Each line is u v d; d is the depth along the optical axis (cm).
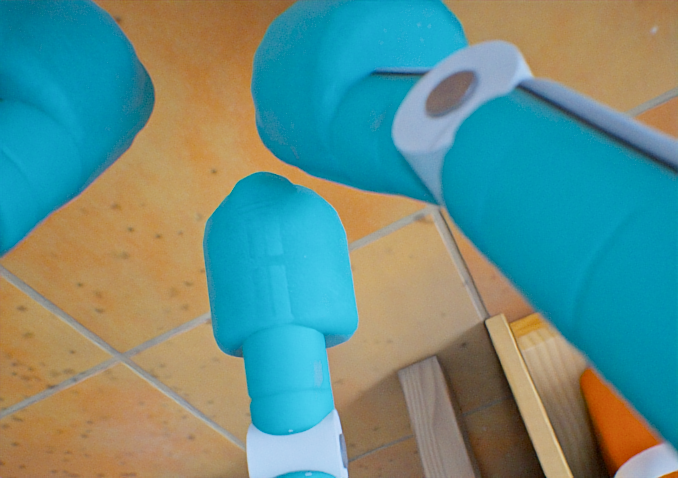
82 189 7.7
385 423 76.4
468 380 72.6
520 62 5.1
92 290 51.9
